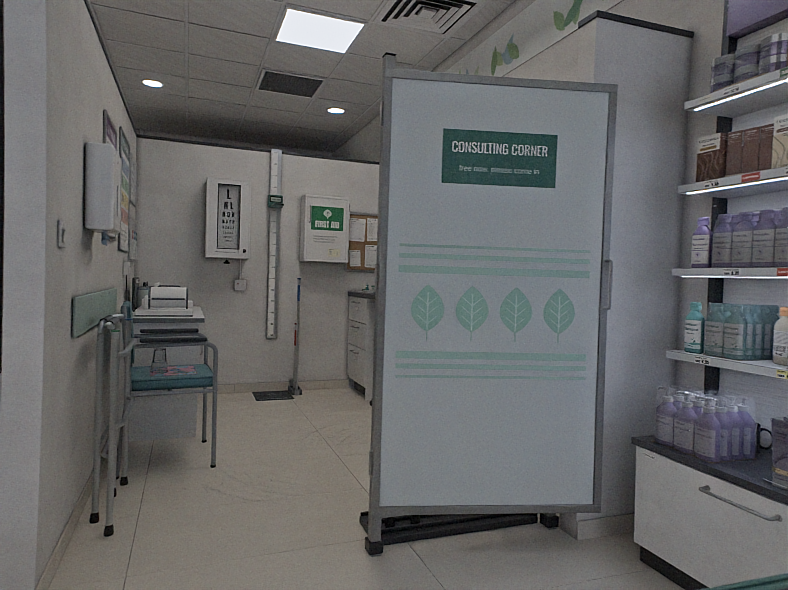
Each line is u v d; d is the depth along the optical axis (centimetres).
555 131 209.1
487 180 206.3
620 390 231.8
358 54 463.3
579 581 195.1
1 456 164.3
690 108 206.3
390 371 204.3
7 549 165.7
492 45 393.5
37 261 165.7
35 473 167.4
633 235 231.7
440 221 205.0
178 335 329.0
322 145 787.9
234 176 472.0
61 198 186.2
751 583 35.4
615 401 231.1
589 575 199.3
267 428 370.9
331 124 677.6
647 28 230.4
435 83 203.5
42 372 167.1
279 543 214.4
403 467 205.7
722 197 215.4
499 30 385.2
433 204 204.5
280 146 799.8
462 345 207.1
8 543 165.8
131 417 335.8
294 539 217.9
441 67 473.8
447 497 207.9
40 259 166.0
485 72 401.8
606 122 211.3
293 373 487.0
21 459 166.1
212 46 458.8
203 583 186.4
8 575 166.1
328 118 652.3
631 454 234.8
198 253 463.8
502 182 206.9
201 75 526.9
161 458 307.2
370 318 461.8
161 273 454.3
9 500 165.4
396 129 202.3
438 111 203.9
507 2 371.3
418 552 210.6
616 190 227.8
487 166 206.1
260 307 482.9
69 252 200.2
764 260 179.1
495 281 208.0
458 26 406.8
